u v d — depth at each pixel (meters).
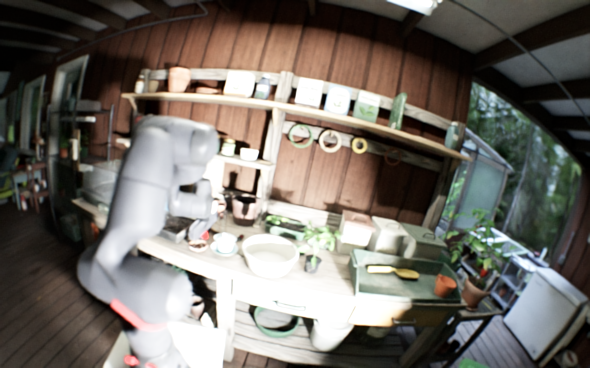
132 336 0.262
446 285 0.762
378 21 0.992
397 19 0.961
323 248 1.108
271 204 1.323
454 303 0.745
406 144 1.194
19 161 1.710
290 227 1.178
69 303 0.808
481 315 0.793
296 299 0.790
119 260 0.263
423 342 0.852
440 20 0.788
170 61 1.160
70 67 1.177
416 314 0.773
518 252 1.827
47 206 1.635
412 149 1.197
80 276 0.222
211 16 1.054
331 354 1.026
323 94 1.175
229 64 1.162
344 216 1.108
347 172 1.275
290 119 1.222
